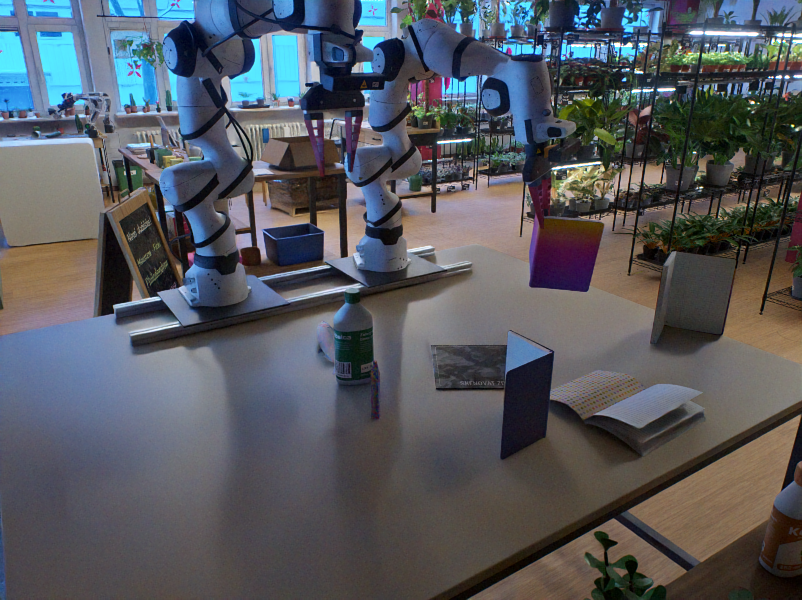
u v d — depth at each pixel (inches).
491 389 53.77
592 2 199.10
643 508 92.68
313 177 180.34
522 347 46.77
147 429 48.06
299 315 69.08
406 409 50.75
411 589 33.65
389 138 73.95
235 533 37.60
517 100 53.57
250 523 38.41
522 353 46.90
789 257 202.03
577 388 52.77
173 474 42.90
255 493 41.03
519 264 85.85
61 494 40.95
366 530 37.83
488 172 314.42
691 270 63.33
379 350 60.88
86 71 292.41
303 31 47.17
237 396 52.70
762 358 59.23
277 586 33.85
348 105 47.79
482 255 89.72
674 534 87.65
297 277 79.07
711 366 57.72
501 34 296.30
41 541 36.99
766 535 34.12
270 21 45.31
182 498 40.57
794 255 200.58
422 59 62.73
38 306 167.36
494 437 47.02
